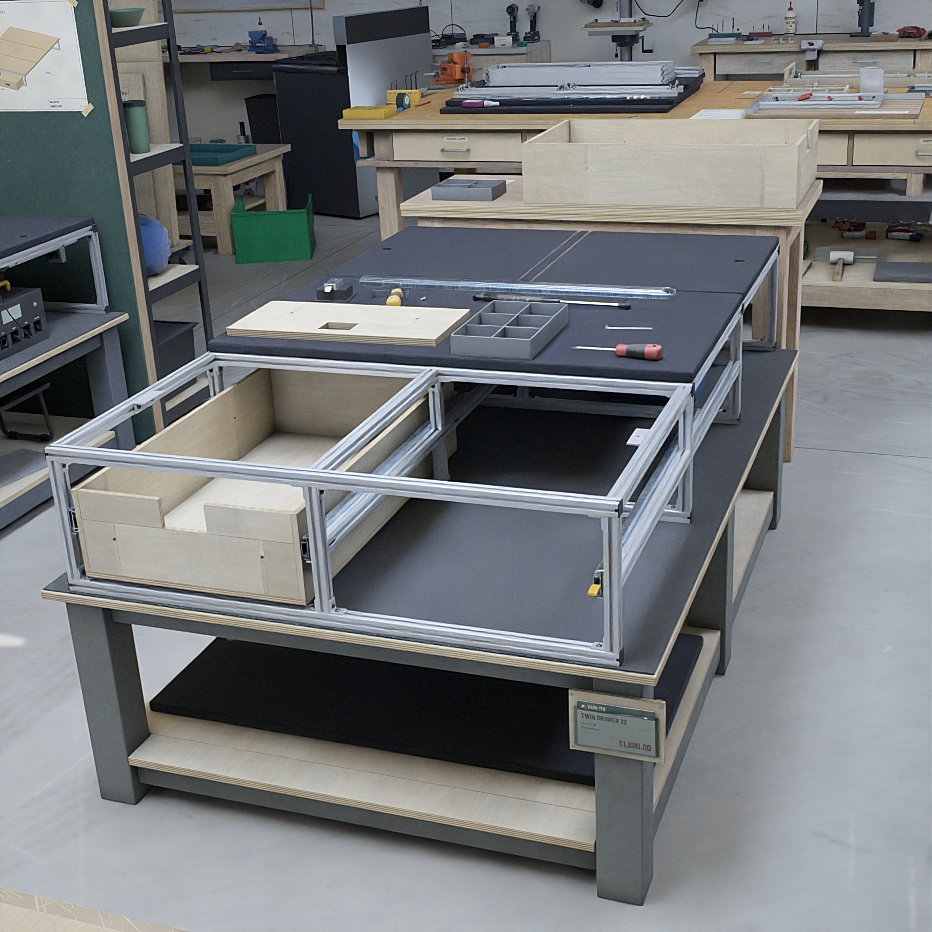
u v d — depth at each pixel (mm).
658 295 3230
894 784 2827
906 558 3775
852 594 3599
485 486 2299
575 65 6333
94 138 4489
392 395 3186
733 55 8210
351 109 6073
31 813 2889
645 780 2439
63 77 4442
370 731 2844
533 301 3241
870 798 2788
